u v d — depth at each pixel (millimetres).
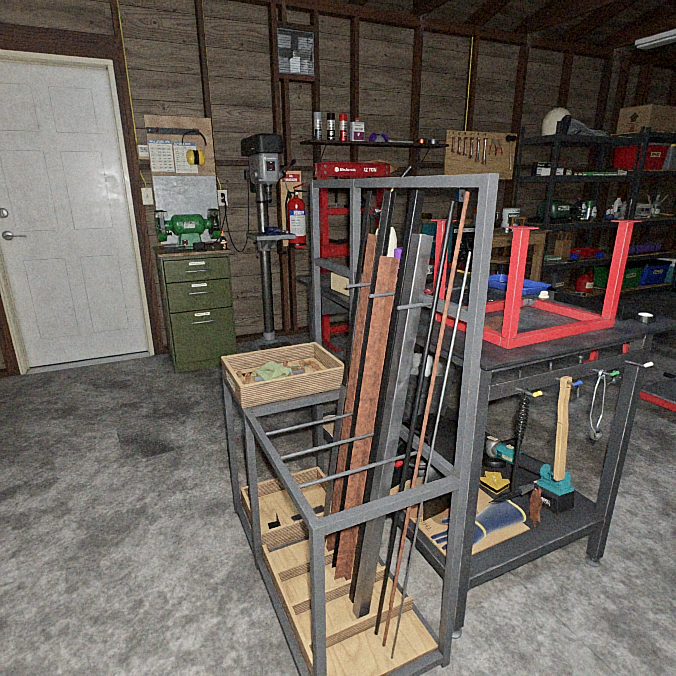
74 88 3015
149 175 3332
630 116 4844
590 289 5160
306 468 2157
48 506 1914
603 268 5359
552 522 1497
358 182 1307
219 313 3264
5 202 3034
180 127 3240
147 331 3555
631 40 4548
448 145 3969
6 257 3122
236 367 1665
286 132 3573
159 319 3568
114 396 2918
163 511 1879
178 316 3147
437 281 1029
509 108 4503
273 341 3736
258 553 1570
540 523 1493
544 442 2357
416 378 2013
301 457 2245
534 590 1499
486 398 1102
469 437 1034
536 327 1262
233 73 3376
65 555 1658
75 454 2286
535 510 1463
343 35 3635
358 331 1380
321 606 987
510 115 4532
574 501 1595
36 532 1770
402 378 1140
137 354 3633
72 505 1919
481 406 1103
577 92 4810
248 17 3313
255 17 3332
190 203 3410
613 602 1454
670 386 2597
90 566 1609
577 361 3430
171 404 2804
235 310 3901
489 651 1304
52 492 2002
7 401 2862
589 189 5190
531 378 1143
